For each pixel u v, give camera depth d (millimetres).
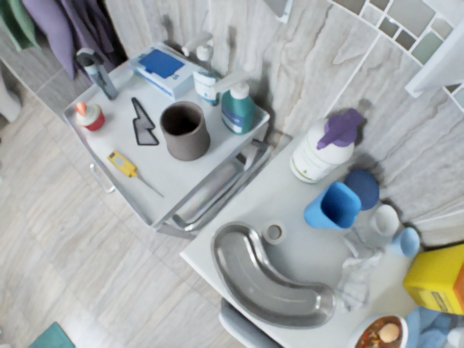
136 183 425
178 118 403
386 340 234
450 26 97
